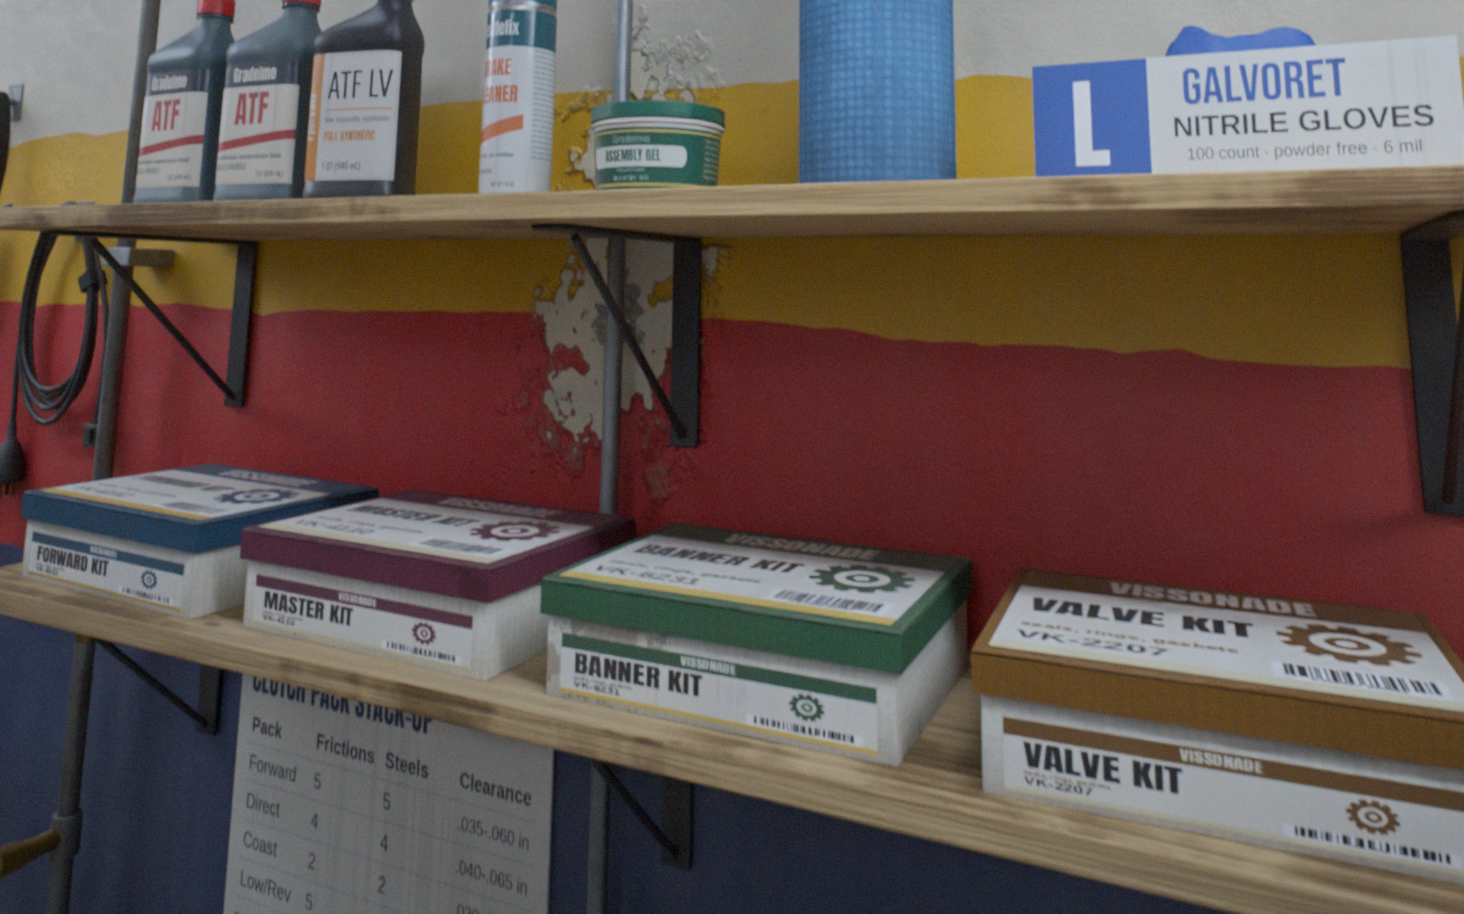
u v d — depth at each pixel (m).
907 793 0.622
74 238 1.446
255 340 1.271
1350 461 0.777
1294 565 0.782
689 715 0.715
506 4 0.977
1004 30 0.936
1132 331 0.854
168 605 0.932
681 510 1.000
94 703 1.296
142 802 1.238
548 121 0.979
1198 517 0.814
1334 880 0.537
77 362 1.362
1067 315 0.877
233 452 1.259
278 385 1.244
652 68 1.087
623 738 0.702
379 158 1.029
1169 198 0.607
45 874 1.288
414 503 1.021
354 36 1.057
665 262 1.047
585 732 0.714
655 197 0.753
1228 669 0.604
